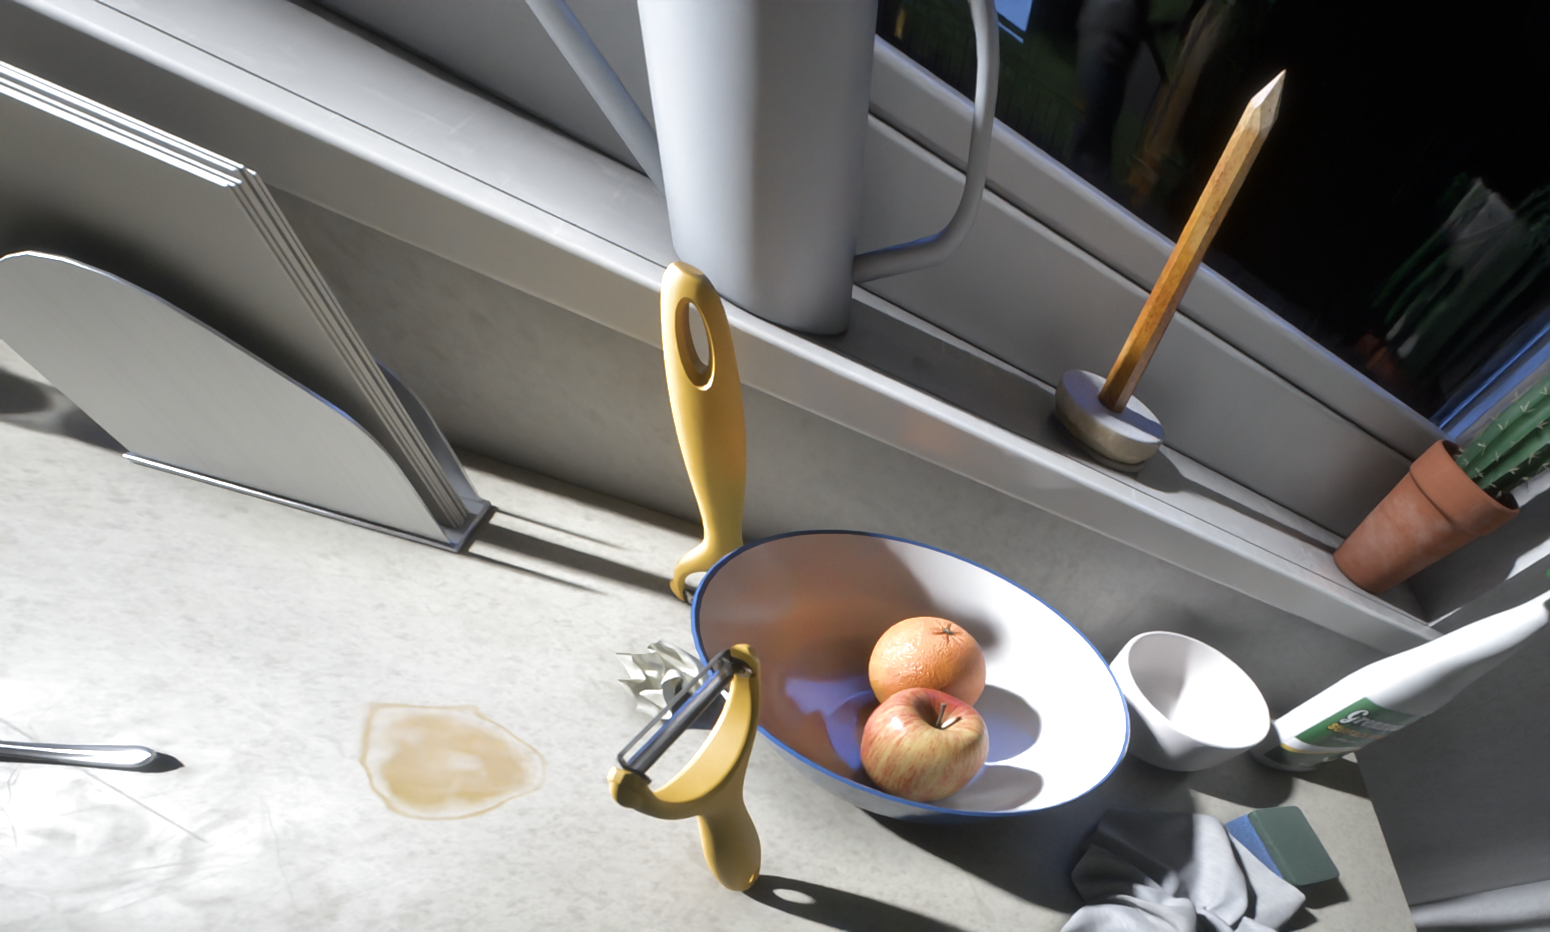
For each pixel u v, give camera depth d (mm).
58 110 147
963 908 298
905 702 244
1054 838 343
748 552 233
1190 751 363
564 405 268
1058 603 389
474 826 224
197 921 182
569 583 282
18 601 196
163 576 215
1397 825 795
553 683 259
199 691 206
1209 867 370
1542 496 350
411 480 243
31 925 168
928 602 305
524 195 202
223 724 205
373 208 193
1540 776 637
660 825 253
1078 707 315
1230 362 299
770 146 184
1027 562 355
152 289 181
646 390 261
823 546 259
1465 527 322
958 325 285
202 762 198
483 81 213
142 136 152
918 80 213
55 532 208
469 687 244
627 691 262
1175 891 347
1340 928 421
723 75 170
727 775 145
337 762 214
